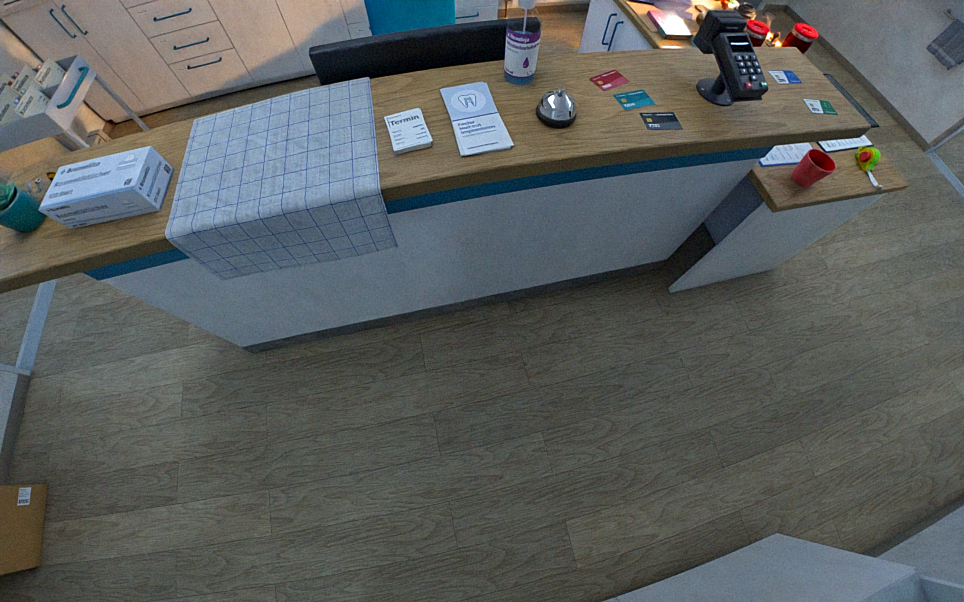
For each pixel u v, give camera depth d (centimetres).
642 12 149.2
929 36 202.7
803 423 145.9
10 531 110.1
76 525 124.3
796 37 128.2
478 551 127.6
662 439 144.3
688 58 79.1
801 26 127.4
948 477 133.7
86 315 164.1
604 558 126.3
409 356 158.4
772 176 108.8
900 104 233.6
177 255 84.3
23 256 55.1
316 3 195.0
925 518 126.8
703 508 132.9
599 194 106.2
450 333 163.0
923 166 219.0
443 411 149.0
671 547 127.4
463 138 64.7
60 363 153.1
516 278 149.7
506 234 116.0
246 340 143.9
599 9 175.8
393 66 74.9
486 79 73.2
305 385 152.4
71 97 136.7
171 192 60.7
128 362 154.4
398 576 123.5
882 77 240.7
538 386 153.6
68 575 116.4
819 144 116.3
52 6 150.5
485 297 159.9
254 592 119.1
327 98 70.6
